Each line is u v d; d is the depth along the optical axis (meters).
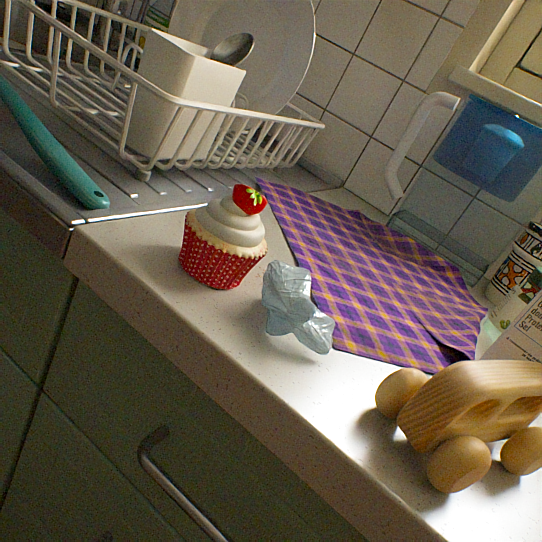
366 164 0.822
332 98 0.828
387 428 0.313
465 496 0.292
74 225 0.354
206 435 0.351
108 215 0.383
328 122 0.840
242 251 0.343
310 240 0.543
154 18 0.872
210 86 0.488
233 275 0.359
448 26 0.720
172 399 0.361
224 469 0.351
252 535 0.351
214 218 0.345
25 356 0.449
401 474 0.282
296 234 0.539
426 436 0.279
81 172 0.401
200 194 0.528
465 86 0.714
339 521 0.309
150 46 0.454
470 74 0.707
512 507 0.304
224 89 0.509
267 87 0.686
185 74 0.449
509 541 0.277
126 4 0.939
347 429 0.294
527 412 0.336
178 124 0.486
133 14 1.000
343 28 0.795
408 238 0.686
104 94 0.636
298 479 0.319
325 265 0.498
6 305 0.447
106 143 0.488
